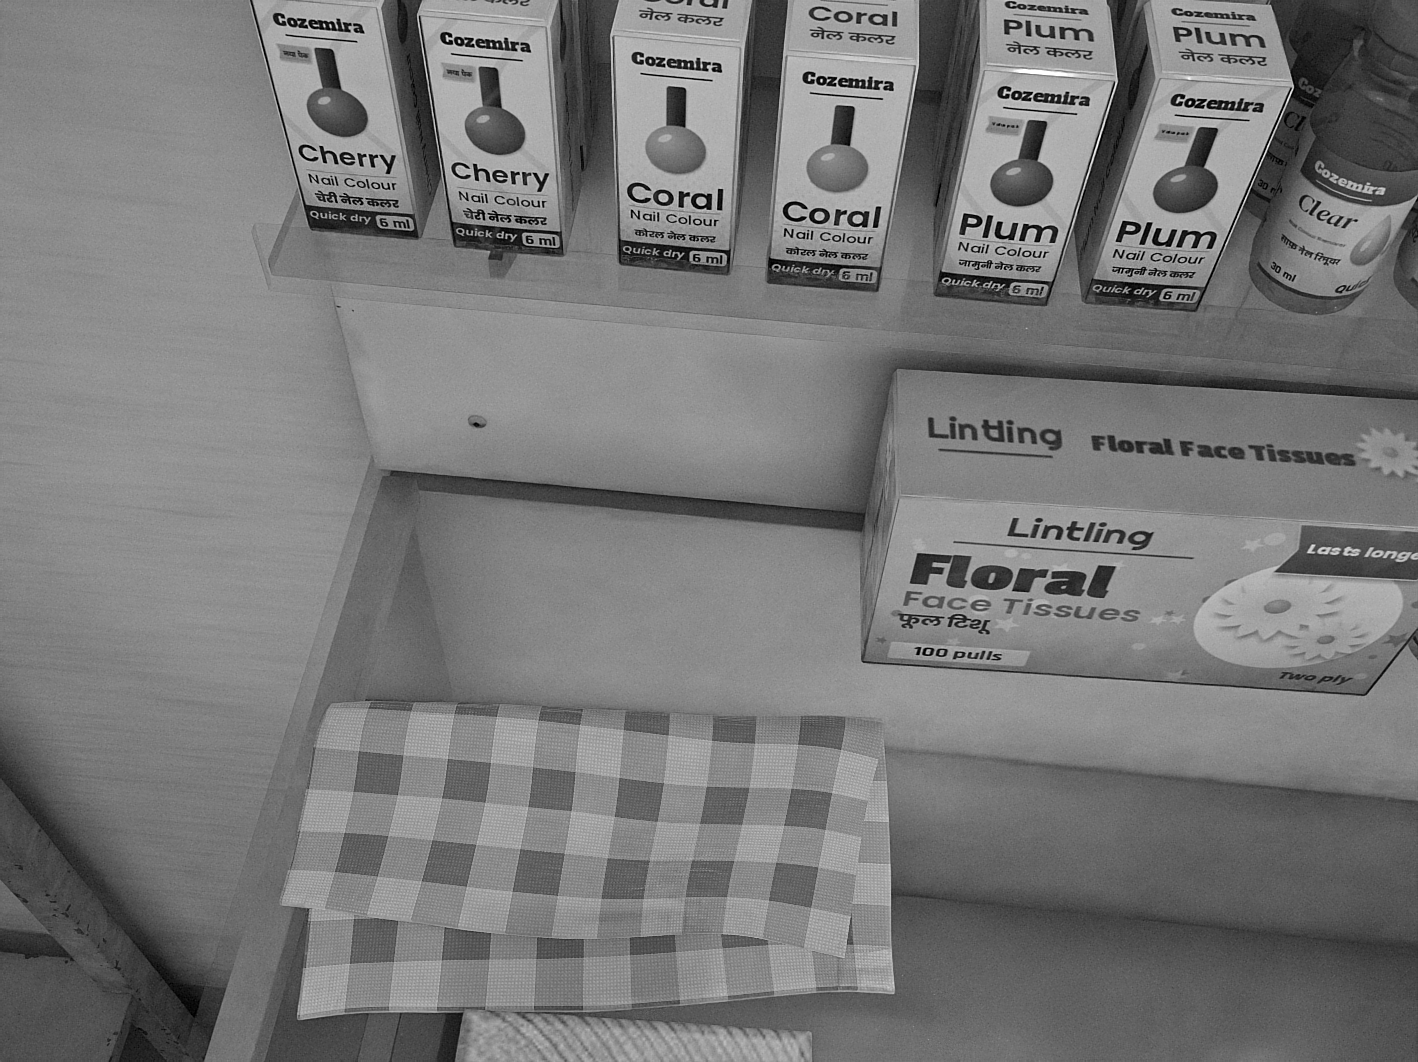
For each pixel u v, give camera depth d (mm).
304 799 527
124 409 650
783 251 381
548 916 504
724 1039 311
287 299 583
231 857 1061
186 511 710
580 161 404
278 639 801
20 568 765
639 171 366
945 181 386
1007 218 365
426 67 351
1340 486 498
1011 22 341
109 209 552
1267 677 569
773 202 369
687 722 537
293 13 342
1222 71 332
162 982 1233
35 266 581
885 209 367
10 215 560
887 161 355
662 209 375
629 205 376
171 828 1027
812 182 361
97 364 626
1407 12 328
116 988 1173
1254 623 538
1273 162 396
